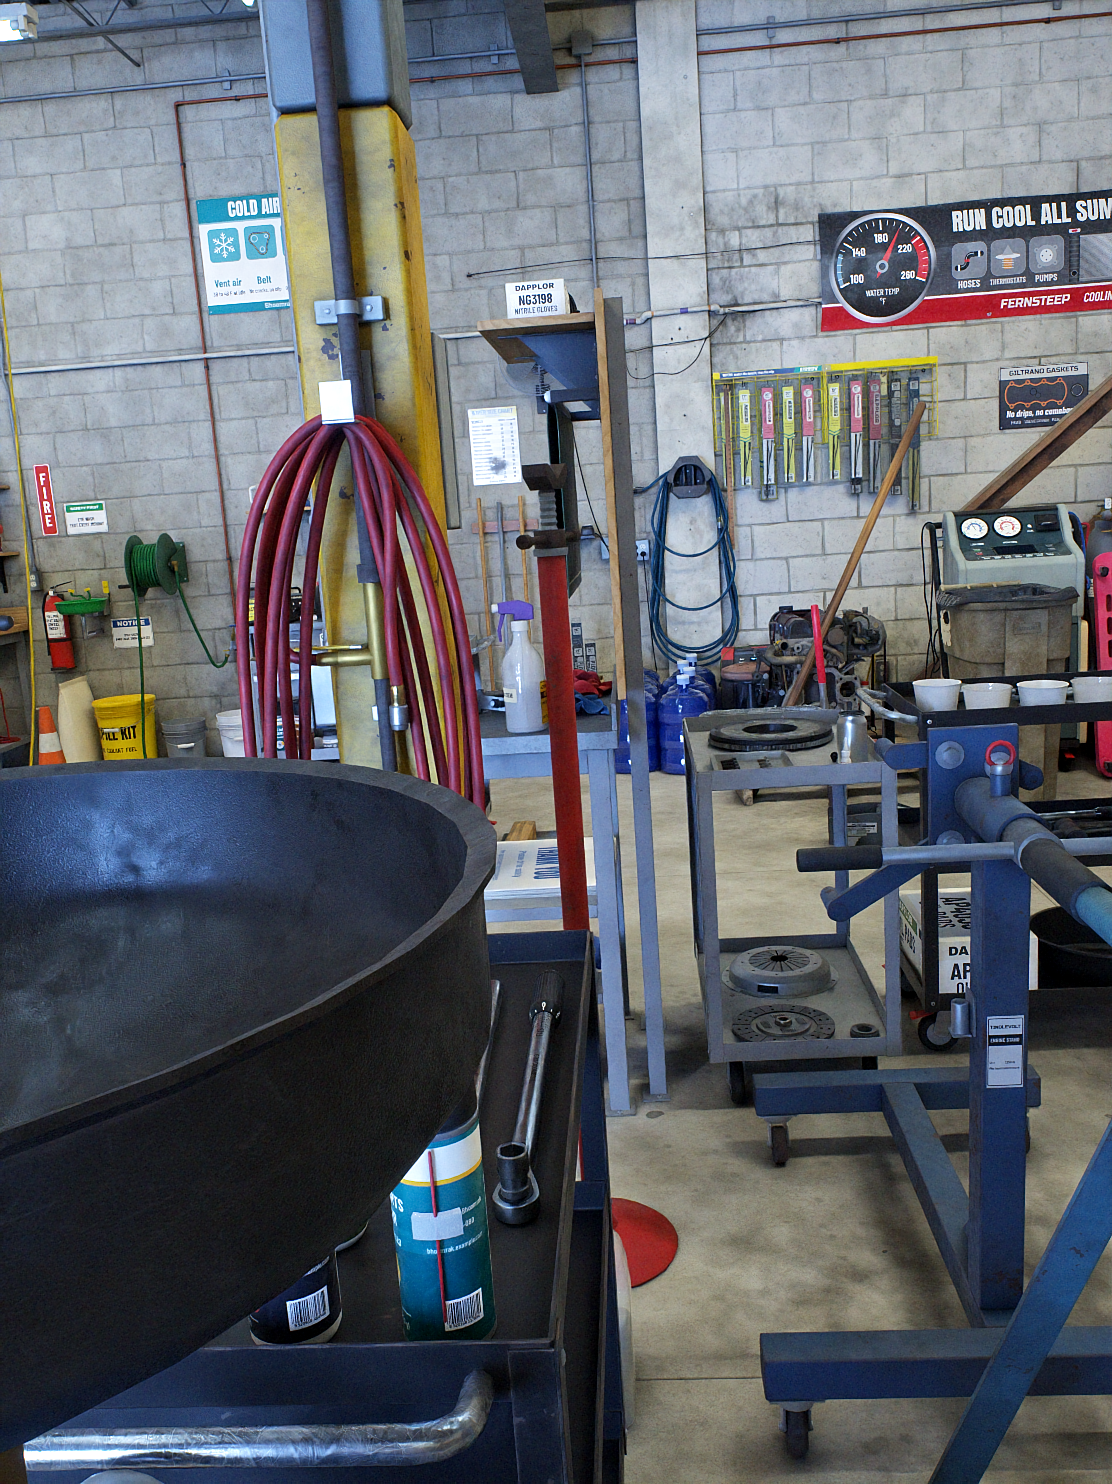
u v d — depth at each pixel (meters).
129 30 6.337
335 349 1.637
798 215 6.865
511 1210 0.991
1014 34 6.627
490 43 6.792
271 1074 0.278
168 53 6.903
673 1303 2.176
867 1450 1.815
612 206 6.915
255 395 7.231
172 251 7.104
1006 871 1.684
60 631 7.438
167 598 7.497
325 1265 0.860
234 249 7.075
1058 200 6.762
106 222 7.096
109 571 7.484
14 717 7.697
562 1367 0.814
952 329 6.930
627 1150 2.698
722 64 6.741
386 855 0.525
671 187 6.834
